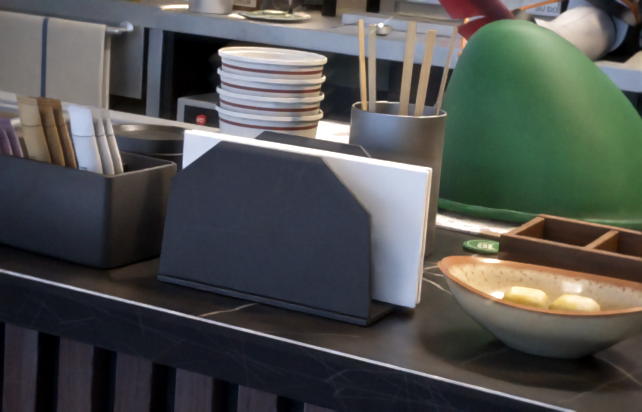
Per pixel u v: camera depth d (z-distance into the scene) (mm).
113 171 766
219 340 682
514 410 610
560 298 674
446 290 773
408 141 816
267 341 668
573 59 985
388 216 715
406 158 818
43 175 769
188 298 718
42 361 899
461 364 646
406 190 708
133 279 746
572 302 668
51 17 2981
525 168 957
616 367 661
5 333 903
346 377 650
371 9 3148
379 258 721
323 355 654
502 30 993
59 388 887
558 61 977
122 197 756
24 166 775
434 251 861
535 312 639
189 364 693
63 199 763
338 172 724
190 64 2886
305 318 699
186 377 836
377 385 642
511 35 988
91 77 2867
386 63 3266
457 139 989
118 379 862
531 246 793
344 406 653
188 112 2816
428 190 713
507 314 648
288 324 687
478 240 887
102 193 748
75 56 2879
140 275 755
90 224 755
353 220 687
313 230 699
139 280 745
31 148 772
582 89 972
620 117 980
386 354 652
